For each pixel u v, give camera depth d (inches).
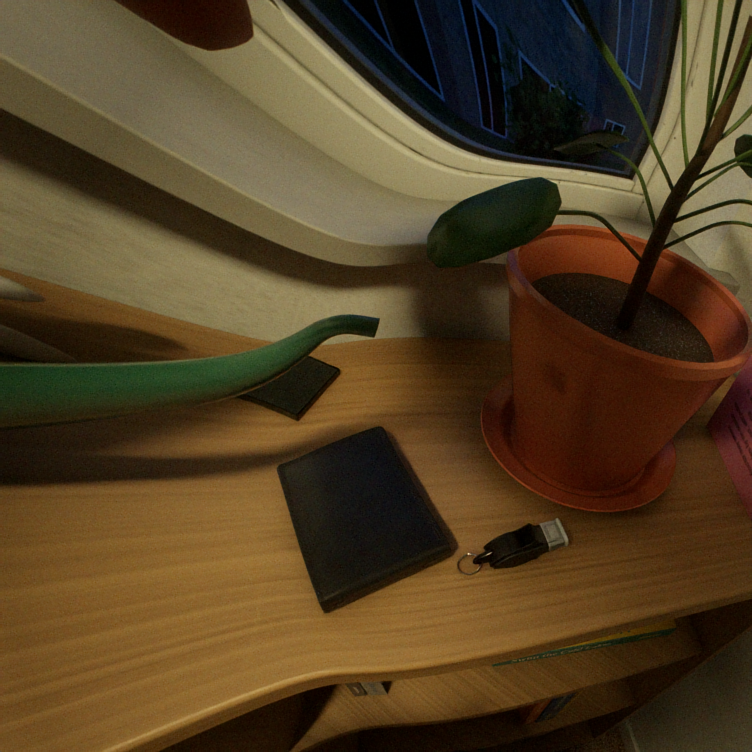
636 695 32.95
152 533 8.79
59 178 11.36
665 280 13.60
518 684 20.38
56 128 10.16
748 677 28.35
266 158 11.68
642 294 11.03
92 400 7.11
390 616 9.59
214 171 10.36
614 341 8.76
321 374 12.60
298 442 11.06
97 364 6.97
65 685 7.57
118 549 8.58
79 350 11.00
